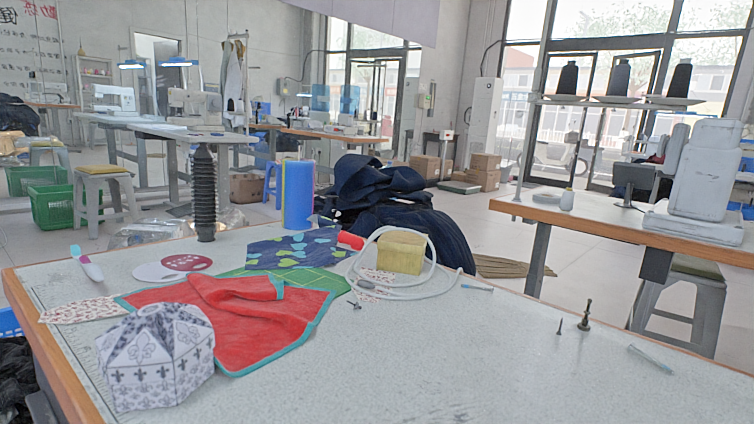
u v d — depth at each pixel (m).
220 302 0.509
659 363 0.467
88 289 0.544
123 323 0.365
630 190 1.419
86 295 0.528
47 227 2.909
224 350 0.426
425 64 6.891
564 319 0.569
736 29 5.197
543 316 0.573
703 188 1.056
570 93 1.235
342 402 0.373
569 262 3.159
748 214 3.973
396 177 1.218
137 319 0.355
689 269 1.728
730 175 1.018
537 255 1.538
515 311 0.581
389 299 0.584
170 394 0.345
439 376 0.421
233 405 0.358
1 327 0.951
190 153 4.145
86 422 0.328
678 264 1.756
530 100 1.326
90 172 2.769
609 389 0.422
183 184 4.222
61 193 2.924
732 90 5.335
